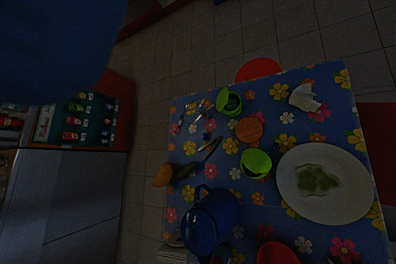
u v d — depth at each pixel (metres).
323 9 1.166
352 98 0.395
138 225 1.577
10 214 0.997
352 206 0.346
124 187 1.790
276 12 1.342
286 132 0.450
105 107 1.566
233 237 0.459
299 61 1.170
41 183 1.143
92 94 1.434
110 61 2.574
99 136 1.580
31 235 1.073
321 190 0.381
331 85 0.422
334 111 0.407
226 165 0.514
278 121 0.466
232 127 0.532
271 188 0.439
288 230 0.401
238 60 1.422
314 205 0.382
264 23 1.375
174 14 2.017
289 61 1.205
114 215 1.654
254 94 0.519
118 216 1.695
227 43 1.520
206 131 0.577
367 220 0.339
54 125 1.255
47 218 1.156
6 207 0.992
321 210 0.372
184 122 0.635
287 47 1.235
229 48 1.497
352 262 0.337
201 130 0.589
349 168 0.362
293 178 0.414
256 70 0.851
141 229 1.548
